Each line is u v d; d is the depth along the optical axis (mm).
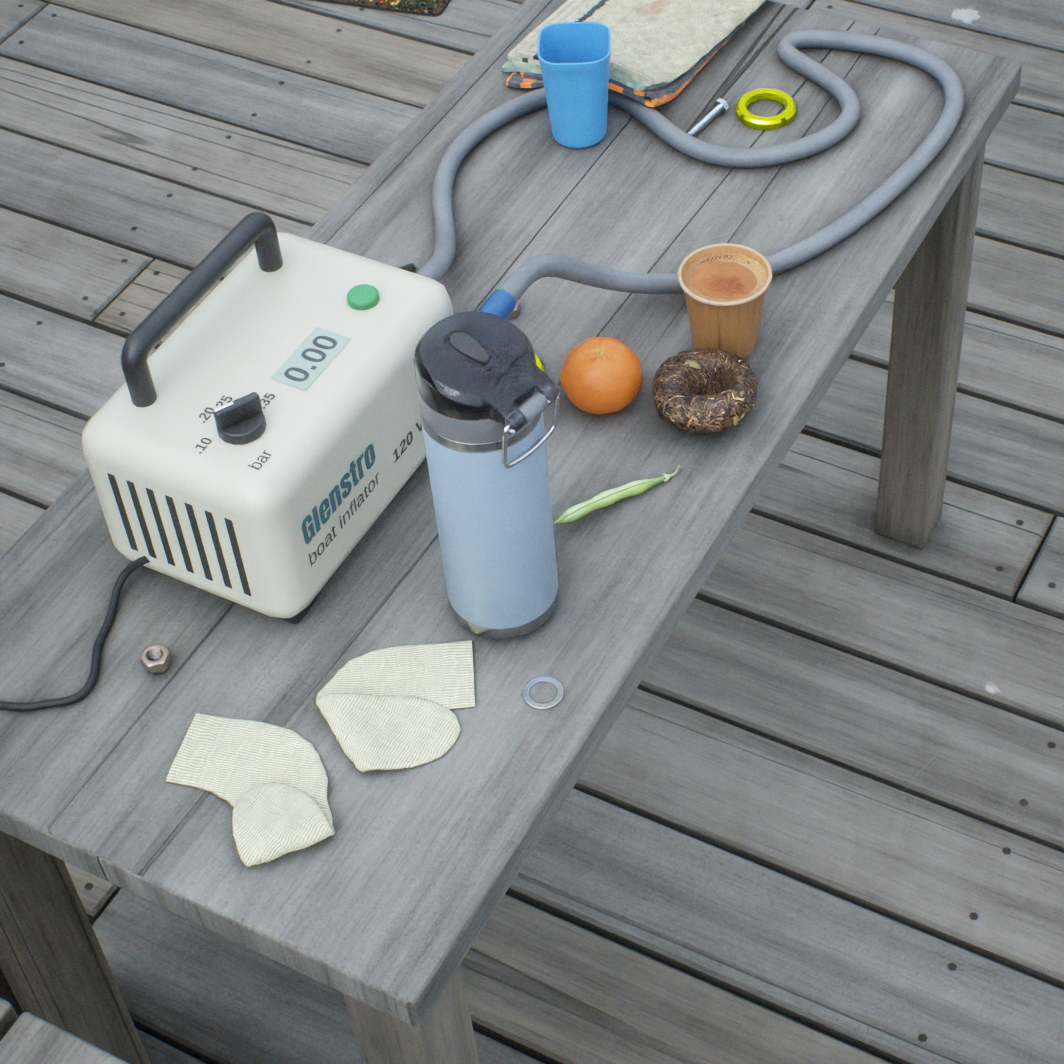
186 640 1478
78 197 2850
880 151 1819
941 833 2058
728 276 1613
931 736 2141
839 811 2083
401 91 2979
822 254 1728
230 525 1396
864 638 2235
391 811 1366
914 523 2291
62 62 3078
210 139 2925
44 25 3149
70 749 1417
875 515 2357
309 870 1338
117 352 2625
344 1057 1928
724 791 2108
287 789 1372
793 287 1702
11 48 3112
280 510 1384
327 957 1293
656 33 1923
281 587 1434
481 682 1436
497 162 1840
